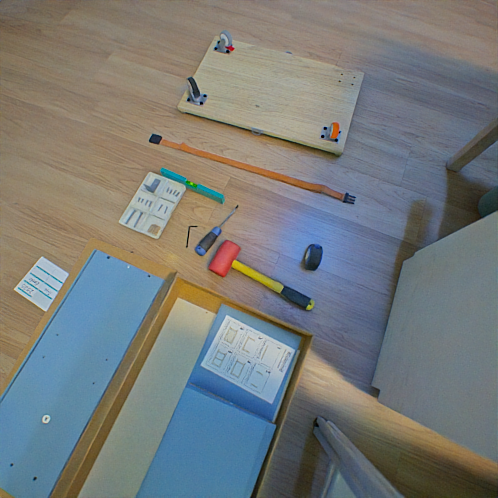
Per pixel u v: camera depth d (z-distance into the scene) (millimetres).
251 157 942
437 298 595
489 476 671
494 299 445
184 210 880
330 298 801
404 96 1031
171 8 1164
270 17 1153
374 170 932
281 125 935
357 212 884
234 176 919
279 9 1168
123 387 666
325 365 746
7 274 812
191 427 636
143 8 1163
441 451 688
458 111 1013
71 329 748
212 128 977
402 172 931
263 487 662
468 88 1047
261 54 1034
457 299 531
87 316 759
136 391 715
